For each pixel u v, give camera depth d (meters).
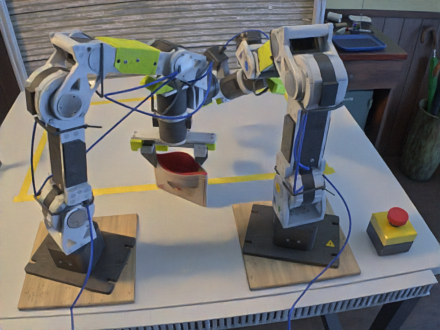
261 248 0.704
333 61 0.502
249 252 0.698
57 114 0.490
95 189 0.859
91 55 0.483
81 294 0.636
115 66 0.526
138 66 0.555
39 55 1.196
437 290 1.605
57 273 0.658
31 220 0.784
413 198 2.068
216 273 0.686
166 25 1.197
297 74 0.505
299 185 0.620
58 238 0.637
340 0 1.699
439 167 2.278
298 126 0.564
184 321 0.615
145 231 0.763
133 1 1.132
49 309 0.623
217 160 0.937
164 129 0.695
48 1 1.090
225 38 1.252
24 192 0.851
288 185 0.632
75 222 0.598
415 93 2.081
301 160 0.612
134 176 0.893
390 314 0.833
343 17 1.756
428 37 1.858
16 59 1.162
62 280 0.647
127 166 0.922
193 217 0.793
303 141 0.586
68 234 0.600
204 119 1.080
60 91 0.478
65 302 0.623
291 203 0.637
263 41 1.276
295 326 1.506
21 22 1.117
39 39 1.162
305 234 0.670
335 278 0.670
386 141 2.292
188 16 1.188
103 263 0.678
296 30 0.519
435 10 1.763
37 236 0.736
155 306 0.633
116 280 0.656
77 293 0.638
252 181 0.877
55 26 1.144
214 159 0.940
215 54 0.802
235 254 0.719
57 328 0.599
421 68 1.977
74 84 0.499
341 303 0.650
